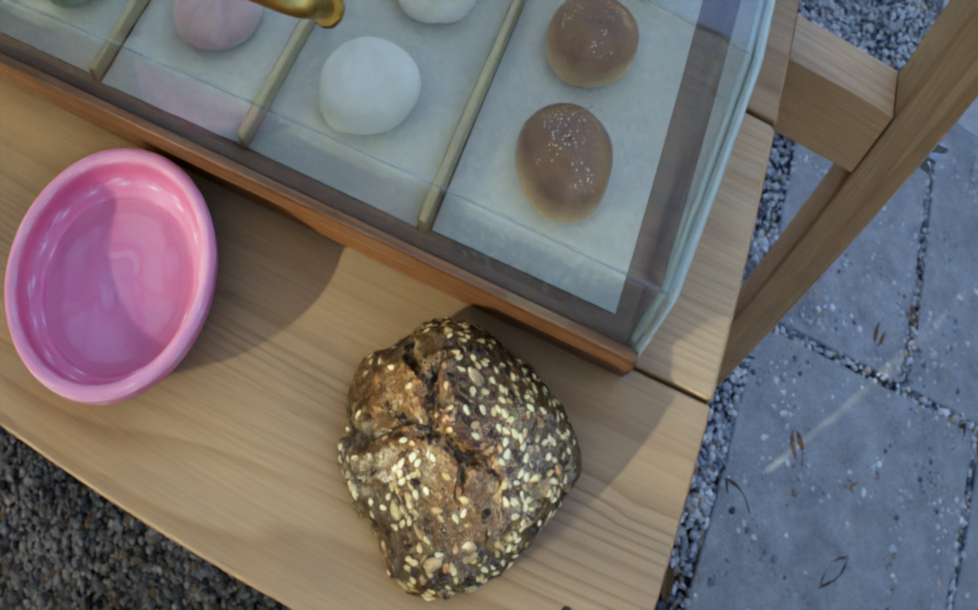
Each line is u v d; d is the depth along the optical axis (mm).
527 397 391
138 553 1182
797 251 788
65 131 451
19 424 392
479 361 394
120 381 378
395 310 436
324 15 333
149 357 404
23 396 398
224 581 1183
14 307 383
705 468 1323
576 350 426
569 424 406
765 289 866
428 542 372
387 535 383
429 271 408
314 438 410
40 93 444
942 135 581
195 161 417
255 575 384
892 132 606
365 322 432
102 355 402
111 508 1197
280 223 446
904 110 582
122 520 1192
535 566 400
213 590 1191
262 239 442
